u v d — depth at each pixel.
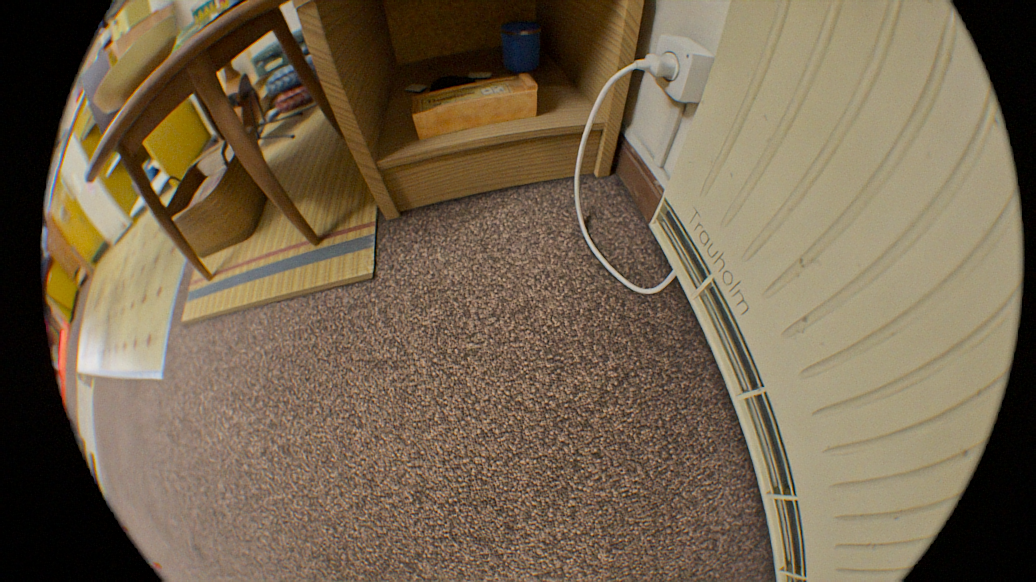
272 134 0.764
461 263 0.478
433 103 0.433
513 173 0.538
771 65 0.110
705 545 0.234
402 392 0.366
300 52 0.436
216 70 0.209
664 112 0.399
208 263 0.470
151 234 0.551
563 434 0.341
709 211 0.206
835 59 0.069
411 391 0.368
